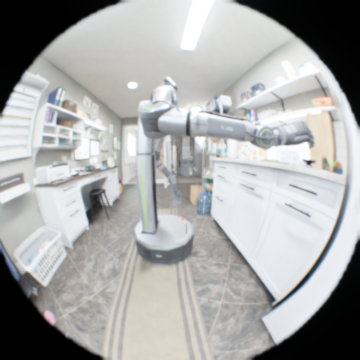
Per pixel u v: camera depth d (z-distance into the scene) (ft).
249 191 2.745
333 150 0.552
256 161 2.292
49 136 2.212
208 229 4.742
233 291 1.782
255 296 1.405
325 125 0.562
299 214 1.169
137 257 3.096
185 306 1.562
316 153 0.964
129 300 1.573
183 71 4.440
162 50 2.704
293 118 1.847
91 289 1.505
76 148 4.369
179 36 1.844
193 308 1.493
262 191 2.214
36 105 1.090
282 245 1.424
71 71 1.946
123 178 13.145
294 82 1.082
